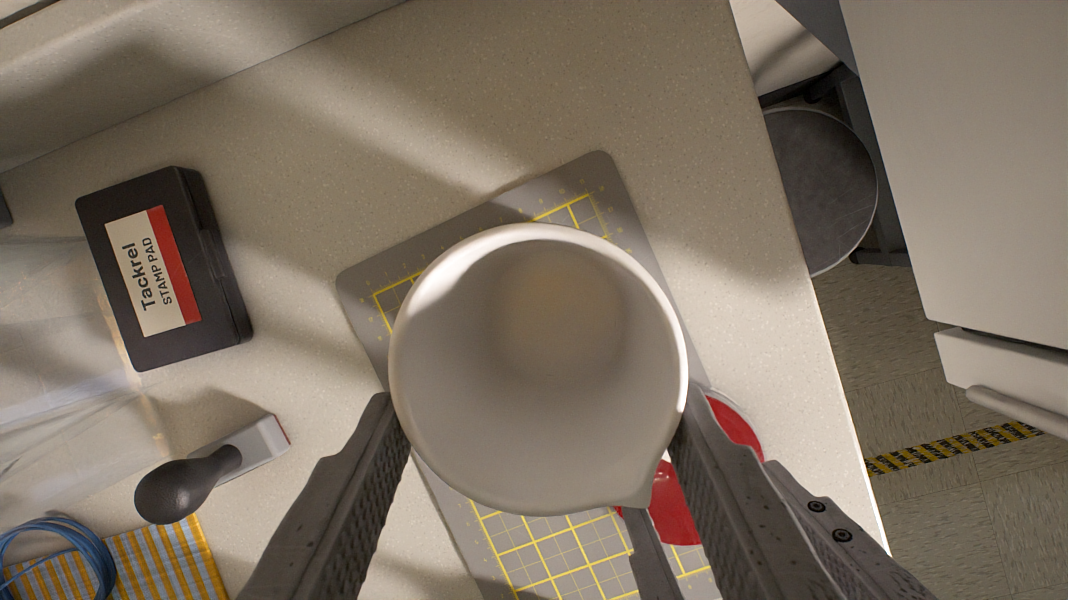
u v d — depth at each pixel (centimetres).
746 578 9.8
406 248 26.9
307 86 26.7
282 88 26.9
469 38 25.5
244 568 30.5
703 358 26.1
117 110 26.6
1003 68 14.5
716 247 25.4
